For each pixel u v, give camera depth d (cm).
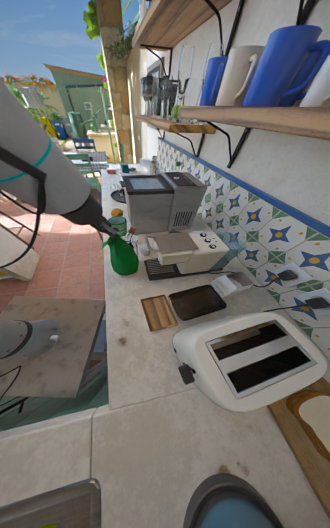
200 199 62.6
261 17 40.9
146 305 49.8
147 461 28.2
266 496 26.0
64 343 52.4
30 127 12.5
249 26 44.3
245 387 23.7
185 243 41.8
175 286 56.1
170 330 44.9
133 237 70.2
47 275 157.2
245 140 53.2
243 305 51.6
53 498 25.0
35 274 157.6
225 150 63.3
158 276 55.8
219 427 31.5
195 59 69.7
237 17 46.3
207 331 29.0
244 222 59.9
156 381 36.5
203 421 32.1
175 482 26.7
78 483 26.2
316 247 38.6
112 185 123.9
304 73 30.1
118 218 72.4
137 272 60.2
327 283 37.9
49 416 40.3
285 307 48.2
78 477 26.7
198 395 34.9
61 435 30.0
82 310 60.9
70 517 24.0
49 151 14.4
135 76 173.2
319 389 35.2
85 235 207.2
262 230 52.7
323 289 38.2
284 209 43.7
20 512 24.1
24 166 13.0
